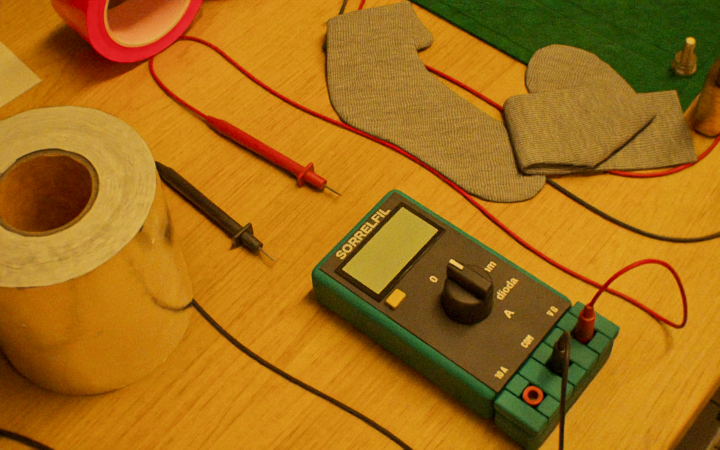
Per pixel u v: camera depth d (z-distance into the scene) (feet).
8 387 2.400
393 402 2.337
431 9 2.968
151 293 2.236
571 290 2.471
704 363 2.355
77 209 2.360
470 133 2.712
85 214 2.123
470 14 2.951
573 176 2.649
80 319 2.142
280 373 2.380
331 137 2.752
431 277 2.363
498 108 2.772
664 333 2.400
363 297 2.347
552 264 2.508
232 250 2.575
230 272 2.541
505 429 2.250
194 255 2.572
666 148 2.662
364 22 2.883
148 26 2.913
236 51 2.933
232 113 2.812
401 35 2.860
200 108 2.826
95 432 2.331
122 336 2.247
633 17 2.916
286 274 2.531
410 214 2.456
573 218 2.581
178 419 2.339
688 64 2.762
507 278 2.357
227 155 2.735
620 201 2.602
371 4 3.008
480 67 2.860
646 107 2.671
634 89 2.778
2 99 2.873
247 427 2.321
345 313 2.408
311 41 2.941
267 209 2.637
